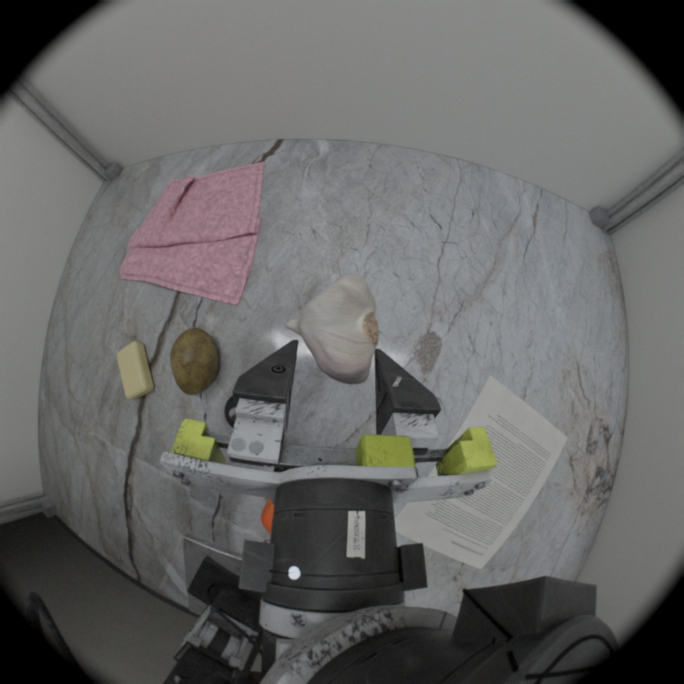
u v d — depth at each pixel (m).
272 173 0.418
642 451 0.237
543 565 0.275
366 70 0.257
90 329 0.395
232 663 0.135
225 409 0.350
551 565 0.272
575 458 0.308
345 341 0.140
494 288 0.362
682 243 0.156
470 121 0.308
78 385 0.378
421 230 0.383
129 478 0.344
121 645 0.236
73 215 0.412
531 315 0.352
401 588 0.064
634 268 0.304
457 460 0.110
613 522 0.241
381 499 0.088
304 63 0.252
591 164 0.262
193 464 0.092
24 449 0.311
